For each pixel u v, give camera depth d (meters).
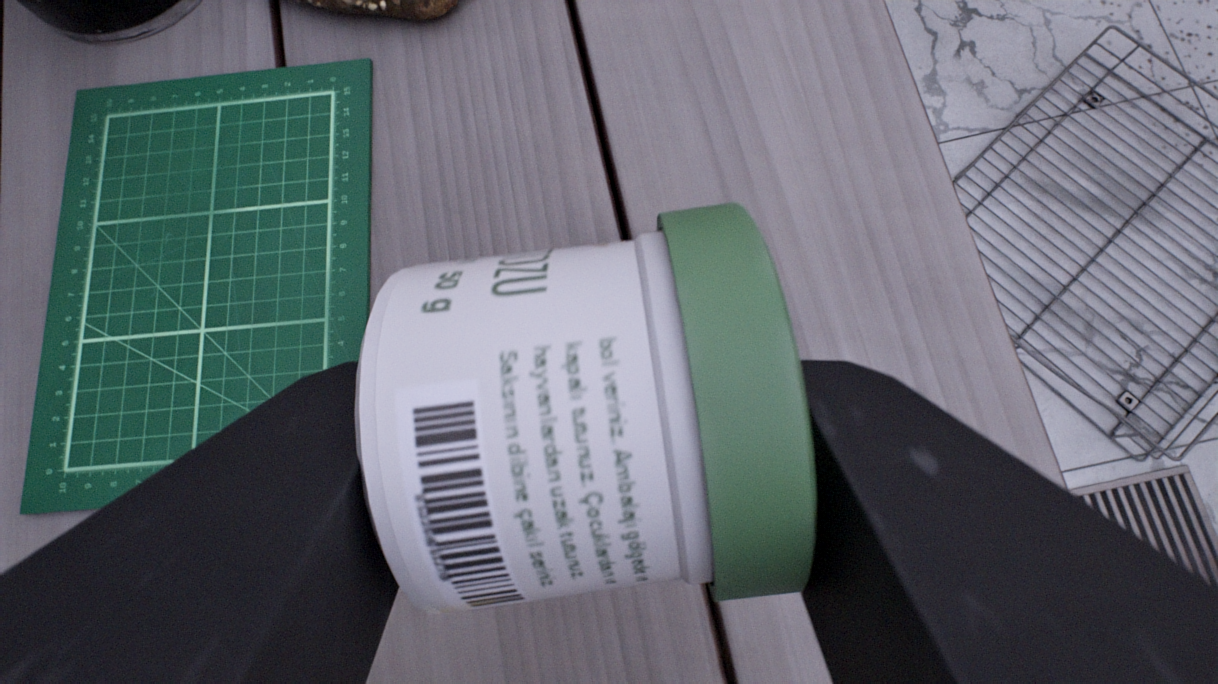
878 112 0.256
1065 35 1.198
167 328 0.252
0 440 0.250
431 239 0.257
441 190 0.262
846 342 0.236
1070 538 0.064
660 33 0.271
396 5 0.266
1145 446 1.025
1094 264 1.097
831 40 0.265
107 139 0.274
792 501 0.069
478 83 0.272
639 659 0.217
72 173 0.271
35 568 0.060
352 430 0.080
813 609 0.083
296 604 0.059
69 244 0.263
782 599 0.218
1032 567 0.061
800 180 0.252
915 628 0.056
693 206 0.252
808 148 0.255
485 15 0.279
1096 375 1.055
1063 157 1.135
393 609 0.226
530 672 0.218
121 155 0.271
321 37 0.282
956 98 1.184
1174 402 1.037
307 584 0.061
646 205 0.254
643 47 0.270
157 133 0.273
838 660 0.074
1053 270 1.099
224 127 0.271
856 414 0.084
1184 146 1.134
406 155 0.266
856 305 0.239
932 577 0.059
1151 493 1.007
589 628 0.220
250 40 0.285
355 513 0.073
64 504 0.239
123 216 0.265
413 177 0.264
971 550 0.062
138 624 0.055
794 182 0.252
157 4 0.279
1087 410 1.044
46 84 0.287
